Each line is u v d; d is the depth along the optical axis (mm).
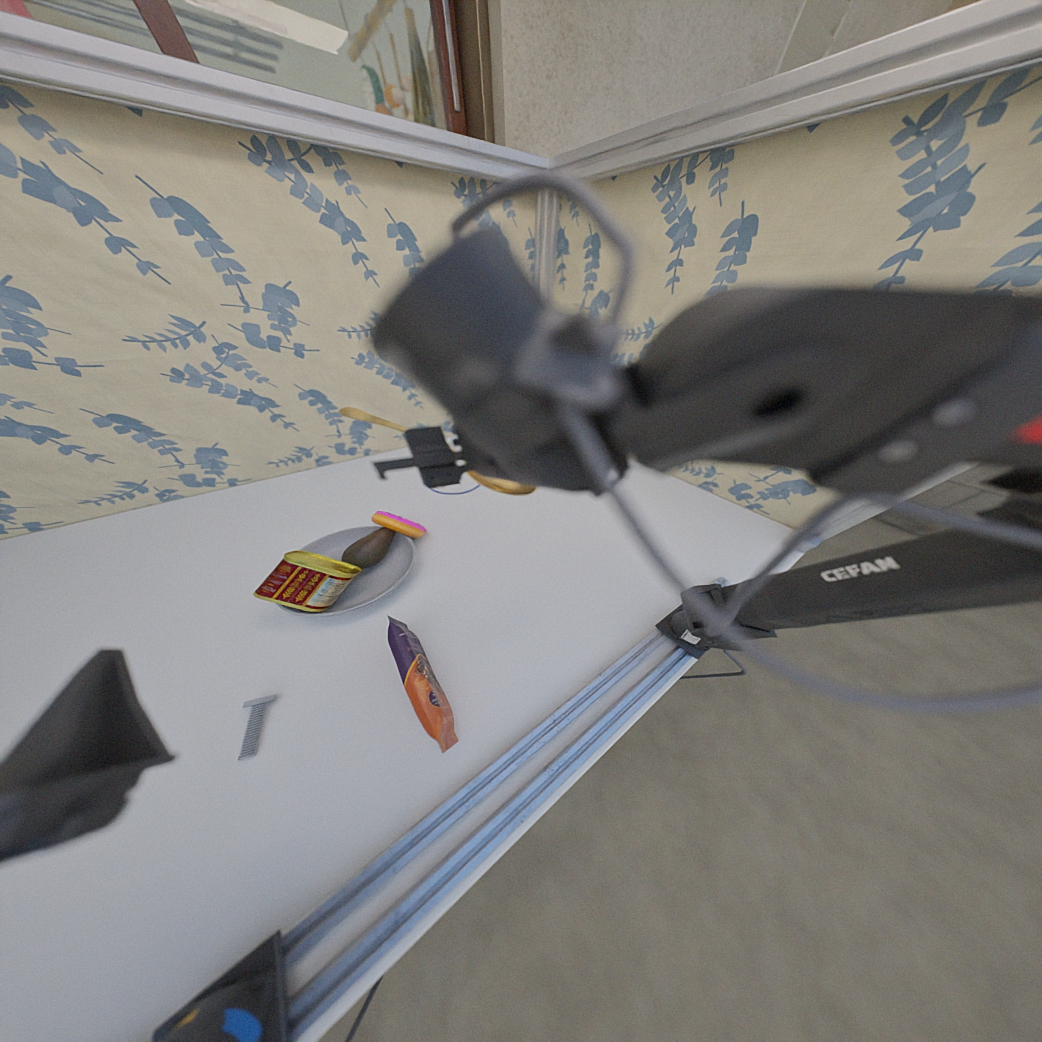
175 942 215
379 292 565
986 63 237
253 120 353
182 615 423
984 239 294
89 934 217
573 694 350
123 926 220
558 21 515
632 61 605
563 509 639
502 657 384
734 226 421
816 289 57
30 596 443
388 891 235
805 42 768
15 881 235
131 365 465
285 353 556
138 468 565
